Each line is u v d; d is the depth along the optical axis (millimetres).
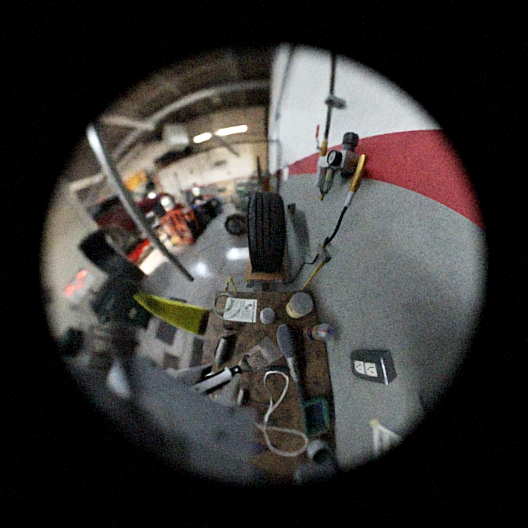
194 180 3983
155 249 2421
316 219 465
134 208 452
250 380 250
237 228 2391
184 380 52
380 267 152
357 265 230
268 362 153
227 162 3480
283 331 337
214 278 1624
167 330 930
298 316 391
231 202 5461
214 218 3691
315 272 477
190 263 1886
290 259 1065
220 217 3704
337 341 269
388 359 70
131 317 653
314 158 335
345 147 113
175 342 854
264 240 442
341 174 196
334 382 197
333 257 354
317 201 423
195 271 1731
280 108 482
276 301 501
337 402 130
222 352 301
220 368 275
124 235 1360
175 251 2231
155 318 1014
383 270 143
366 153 99
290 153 647
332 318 331
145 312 911
